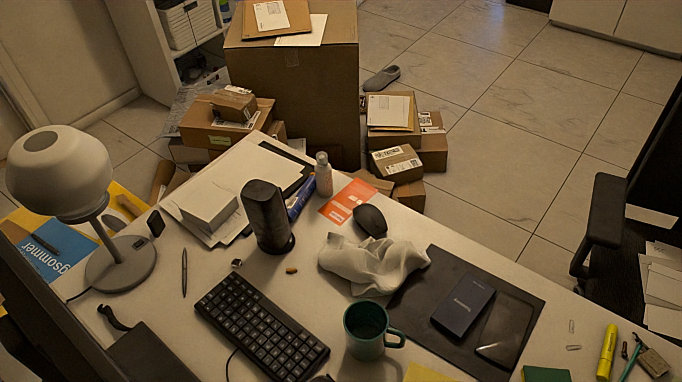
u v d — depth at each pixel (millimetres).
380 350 871
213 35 2515
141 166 2341
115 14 2381
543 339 909
